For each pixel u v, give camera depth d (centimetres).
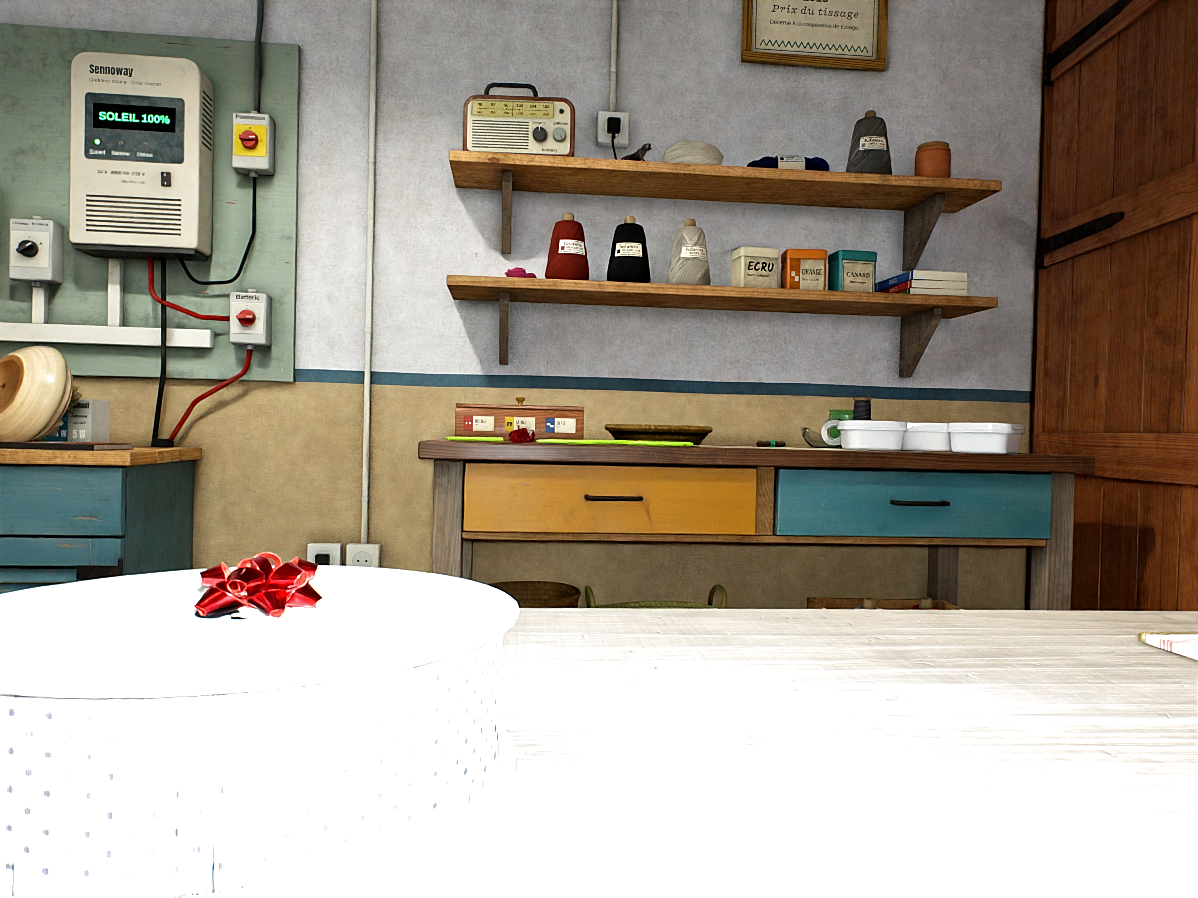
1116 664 34.7
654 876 17.2
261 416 229.4
